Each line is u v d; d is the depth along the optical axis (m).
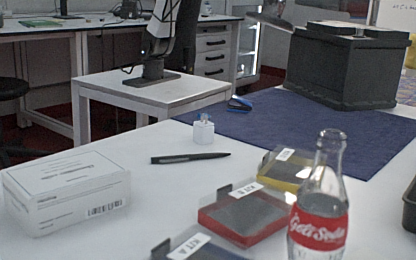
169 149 0.758
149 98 1.116
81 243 0.483
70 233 0.500
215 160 0.723
